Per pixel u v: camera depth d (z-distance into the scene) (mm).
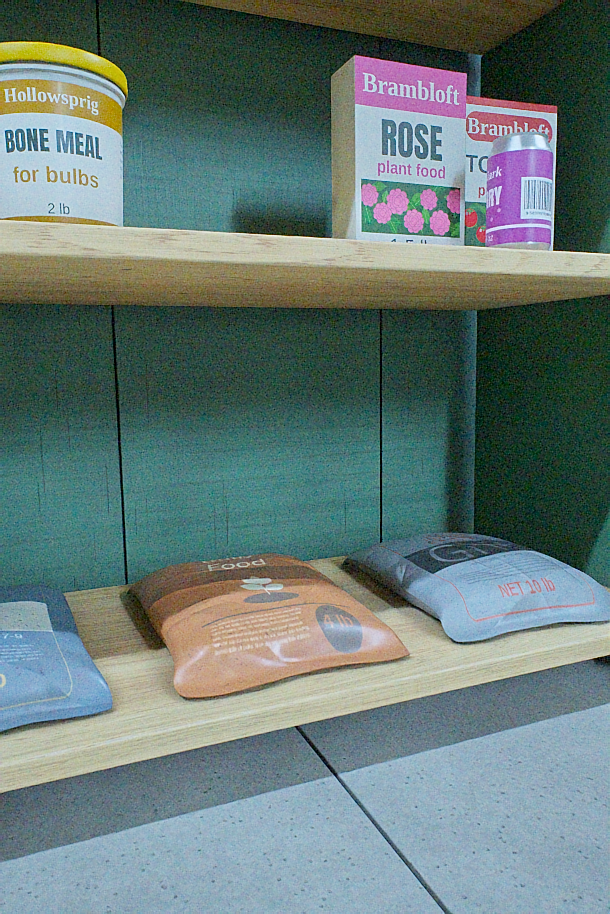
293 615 712
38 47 539
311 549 1097
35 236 502
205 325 992
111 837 601
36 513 935
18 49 537
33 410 918
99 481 961
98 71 565
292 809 634
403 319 1112
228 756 722
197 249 547
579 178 919
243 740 752
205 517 1025
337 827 609
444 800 644
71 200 568
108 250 522
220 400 1013
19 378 907
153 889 540
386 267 611
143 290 748
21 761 541
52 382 923
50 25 874
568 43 921
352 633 716
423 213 776
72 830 611
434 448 1162
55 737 572
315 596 751
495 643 746
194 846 588
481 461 1151
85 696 617
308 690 647
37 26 869
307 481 1081
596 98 885
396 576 879
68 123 558
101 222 588
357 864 564
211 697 636
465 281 714
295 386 1055
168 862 569
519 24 988
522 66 1003
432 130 768
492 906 518
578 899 523
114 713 610
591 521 940
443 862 564
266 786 669
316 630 704
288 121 1004
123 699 635
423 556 898
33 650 638
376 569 930
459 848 580
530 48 986
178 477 1002
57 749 554
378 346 1100
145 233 530
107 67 572
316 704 634
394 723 782
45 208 562
